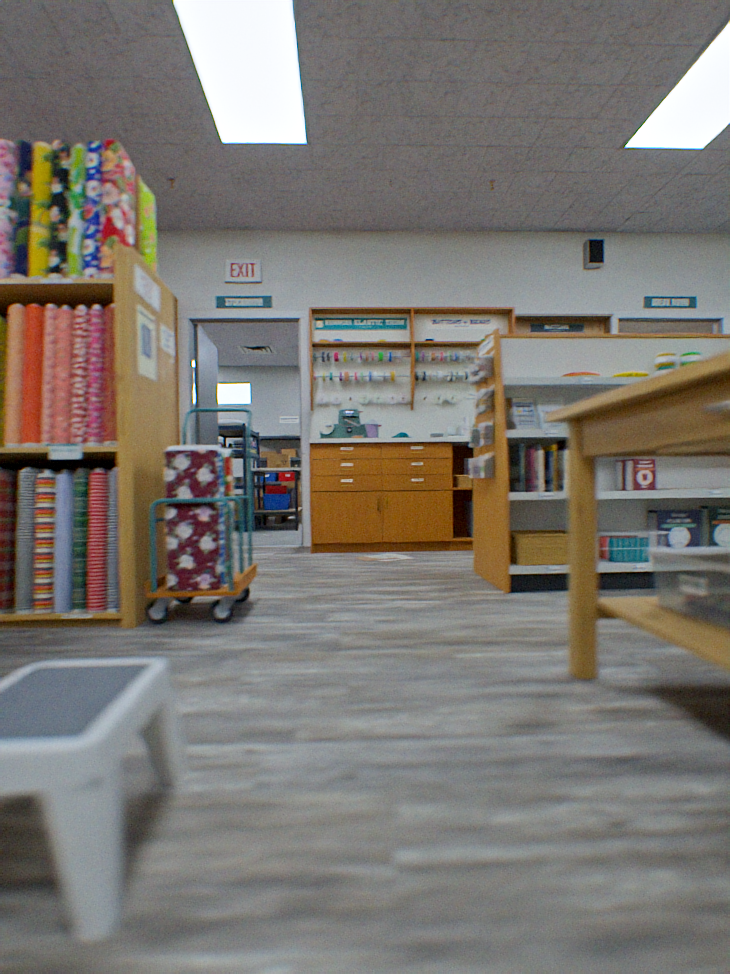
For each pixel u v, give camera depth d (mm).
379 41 2844
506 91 3222
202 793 1007
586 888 757
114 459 2398
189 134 3584
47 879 786
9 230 2191
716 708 1348
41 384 2217
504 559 2811
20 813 948
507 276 5053
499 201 4503
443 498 4504
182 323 4945
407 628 2141
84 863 685
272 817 931
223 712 1368
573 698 1427
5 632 2146
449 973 628
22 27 2714
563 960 642
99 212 2203
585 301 5083
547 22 2734
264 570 3640
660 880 769
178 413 4947
